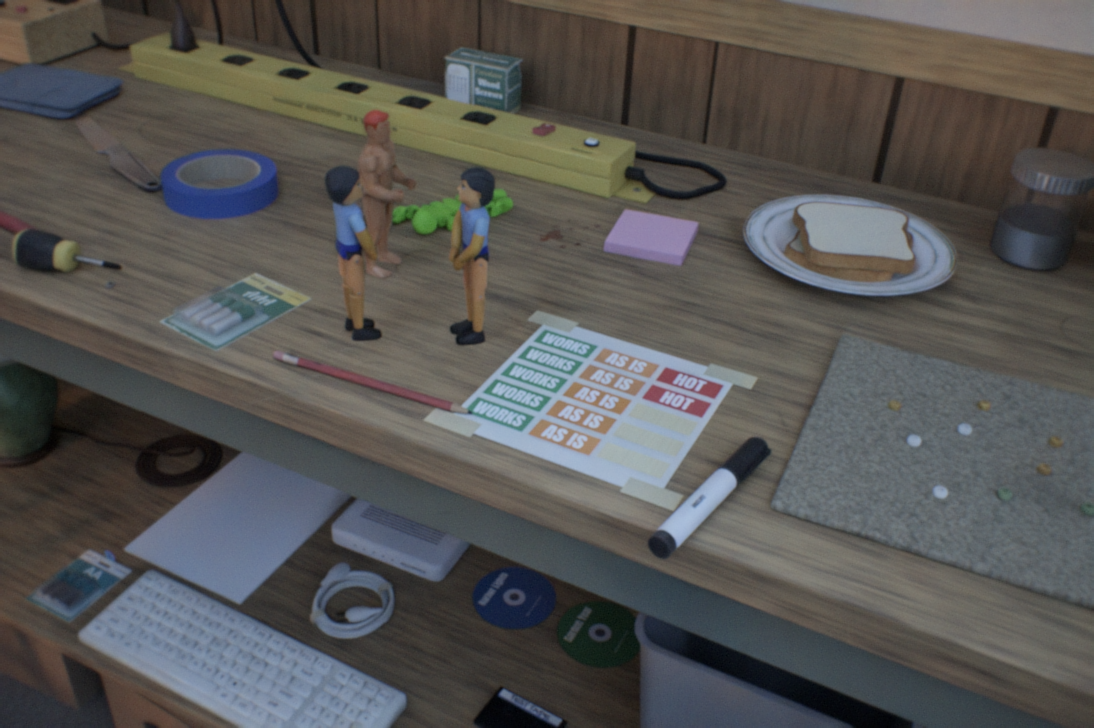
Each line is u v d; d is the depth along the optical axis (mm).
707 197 1140
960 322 950
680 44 1217
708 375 864
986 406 823
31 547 1576
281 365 851
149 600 1475
